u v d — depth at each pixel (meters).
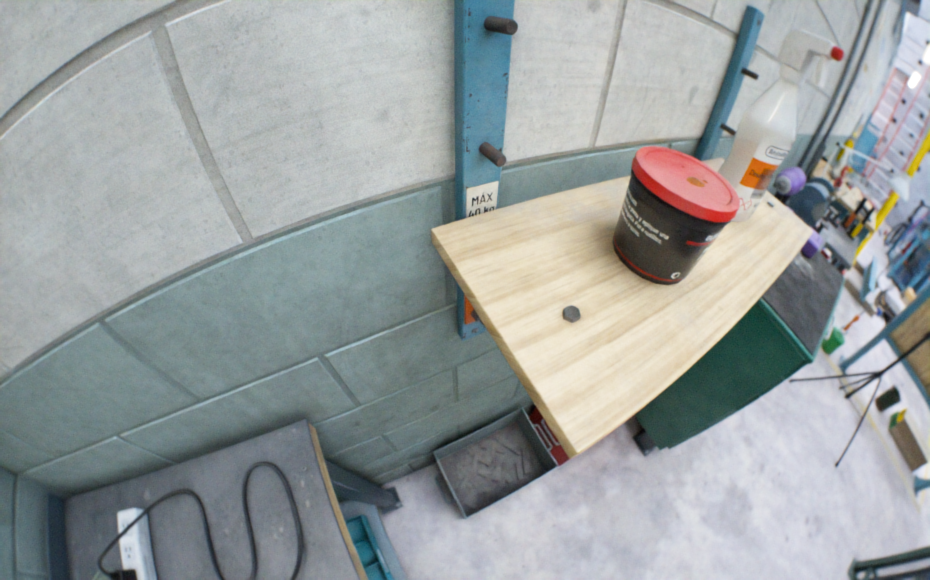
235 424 0.419
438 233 0.307
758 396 0.660
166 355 0.268
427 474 1.180
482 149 0.270
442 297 0.444
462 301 0.438
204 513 0.338
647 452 1.203
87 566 0.199
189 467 0.382
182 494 0.350
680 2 0.239
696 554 0.899
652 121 0.376
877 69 0.986
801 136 0.775
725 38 0.302
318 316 0.355
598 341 0.234
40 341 0.150
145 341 0.241
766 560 0.797
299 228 0.270
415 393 0.629
